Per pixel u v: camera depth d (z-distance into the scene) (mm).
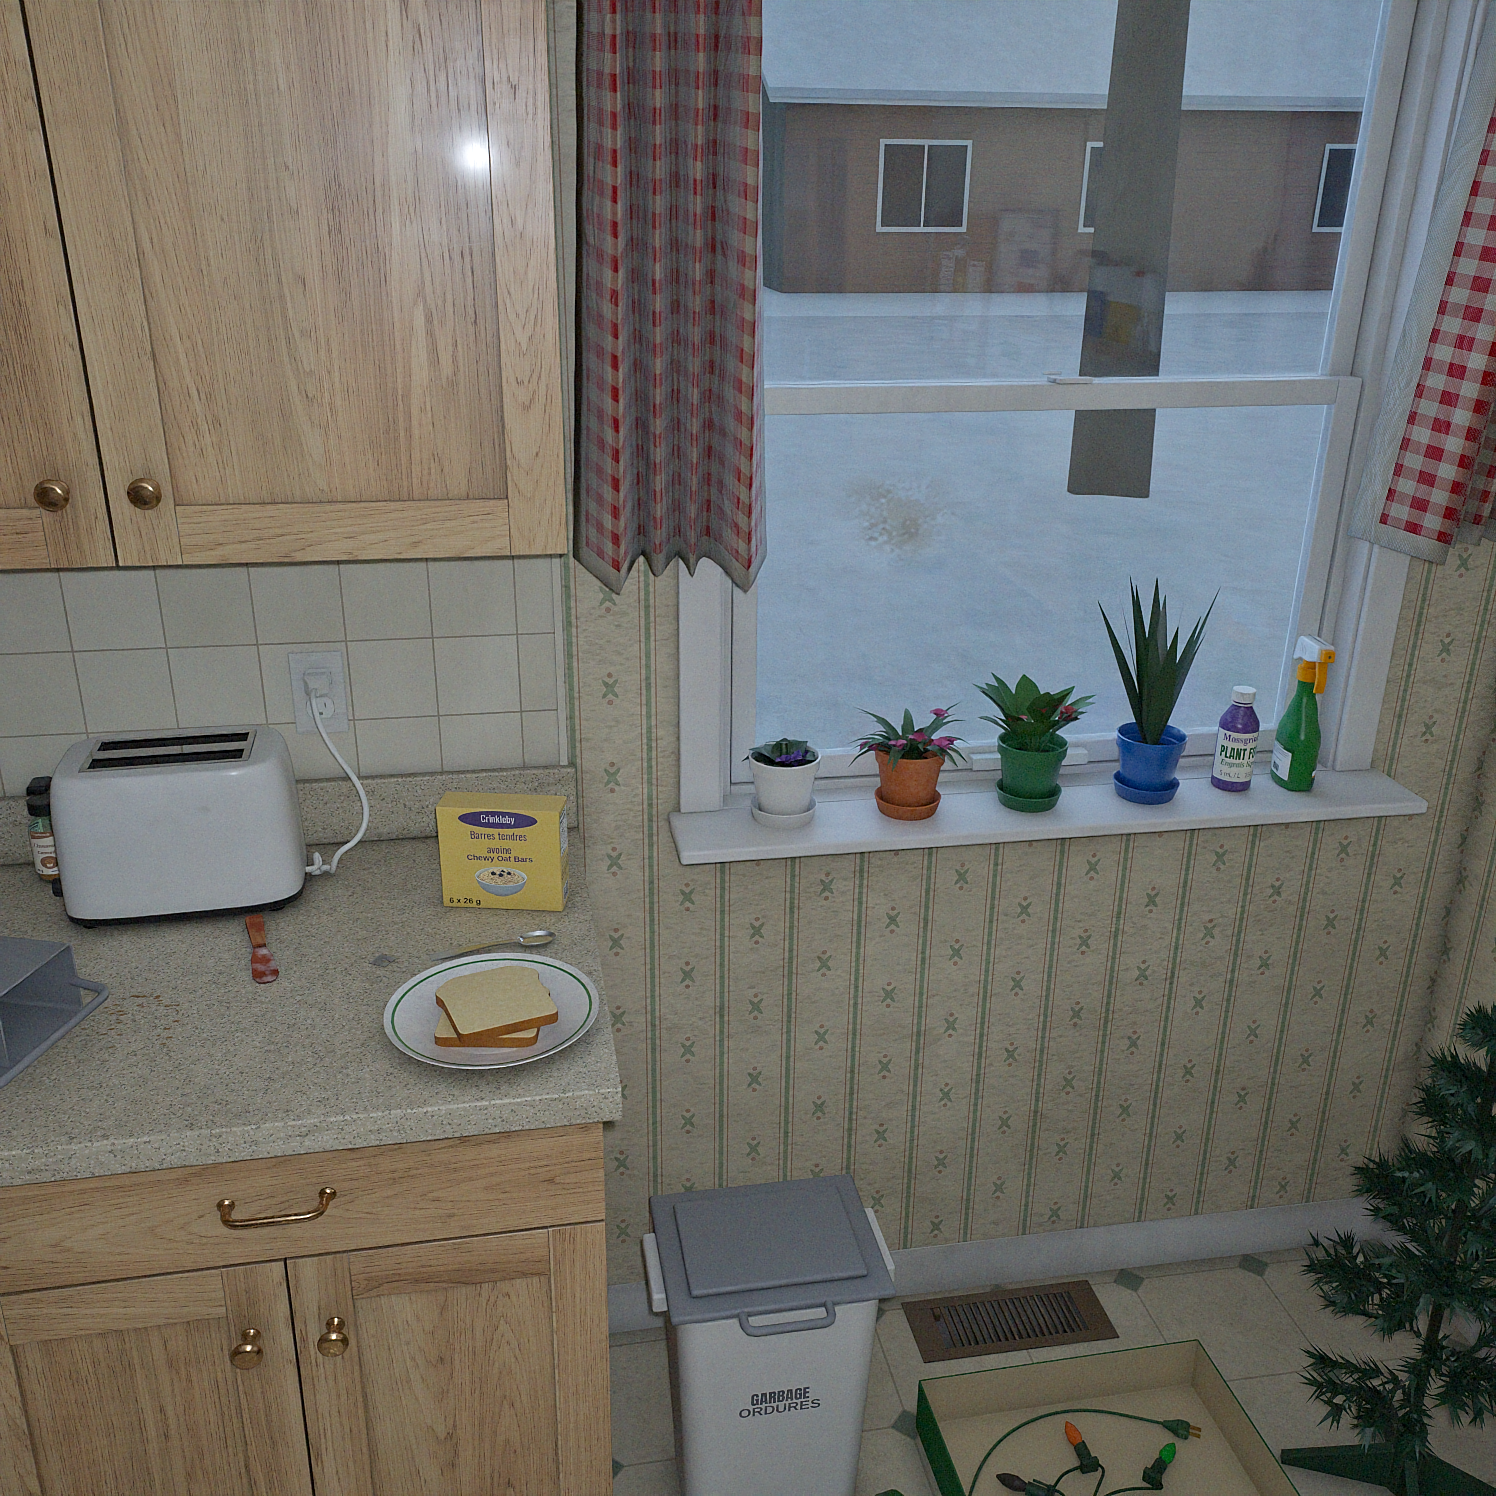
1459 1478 2043
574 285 1722
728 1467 1901
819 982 2156
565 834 1736
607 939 2061
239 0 1288
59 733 1805
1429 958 2355
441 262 1397
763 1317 1792
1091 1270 2465
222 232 1353
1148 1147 2396
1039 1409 2189
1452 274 1818
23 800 1813
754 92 1492
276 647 1814
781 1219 1921
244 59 1305
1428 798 2235
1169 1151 2407
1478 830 2249
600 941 2060
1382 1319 1894
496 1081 1415
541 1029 1489
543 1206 1483
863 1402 1914
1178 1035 2320
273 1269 1450
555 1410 1597
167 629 1781
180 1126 1345
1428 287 1852
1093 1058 2305
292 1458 1543
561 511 1500
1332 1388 1938
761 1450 1900
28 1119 1353
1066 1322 2446
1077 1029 2278
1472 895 2271
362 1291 1480
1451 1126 1867
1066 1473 2063
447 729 1896
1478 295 1788
